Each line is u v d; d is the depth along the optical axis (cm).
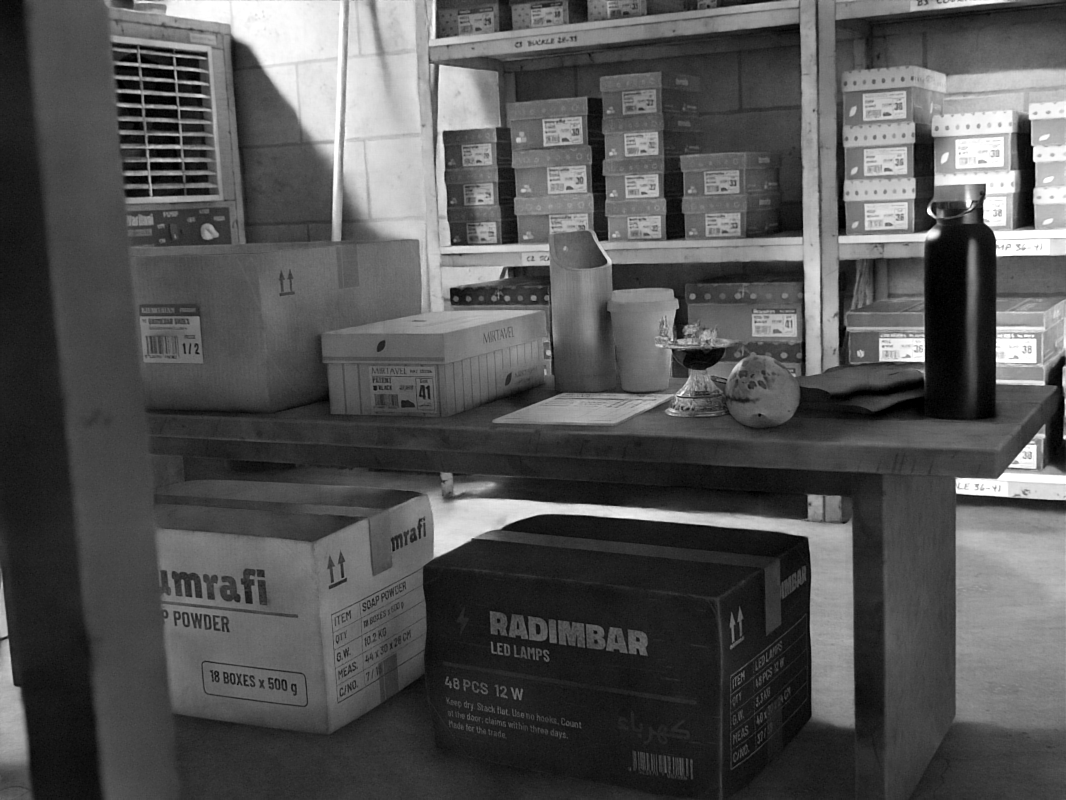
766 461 138.8
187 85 359.9
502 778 161.6
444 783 160.9
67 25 43.3
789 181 309.1
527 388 182.2
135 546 46.6
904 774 148.5
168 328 176.1
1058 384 274.9
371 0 352.0
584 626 156.2
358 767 166.7
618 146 286.3
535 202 297.6
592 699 157.3
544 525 183.0
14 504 45.5
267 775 165.6
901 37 293.1
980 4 247.6
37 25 42.3
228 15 373.5
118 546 45.9
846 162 264.9
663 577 155.8
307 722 178.0
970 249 141.2
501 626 162.1
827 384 151.5
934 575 159.3
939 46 289.8
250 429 169.2
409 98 351.4
